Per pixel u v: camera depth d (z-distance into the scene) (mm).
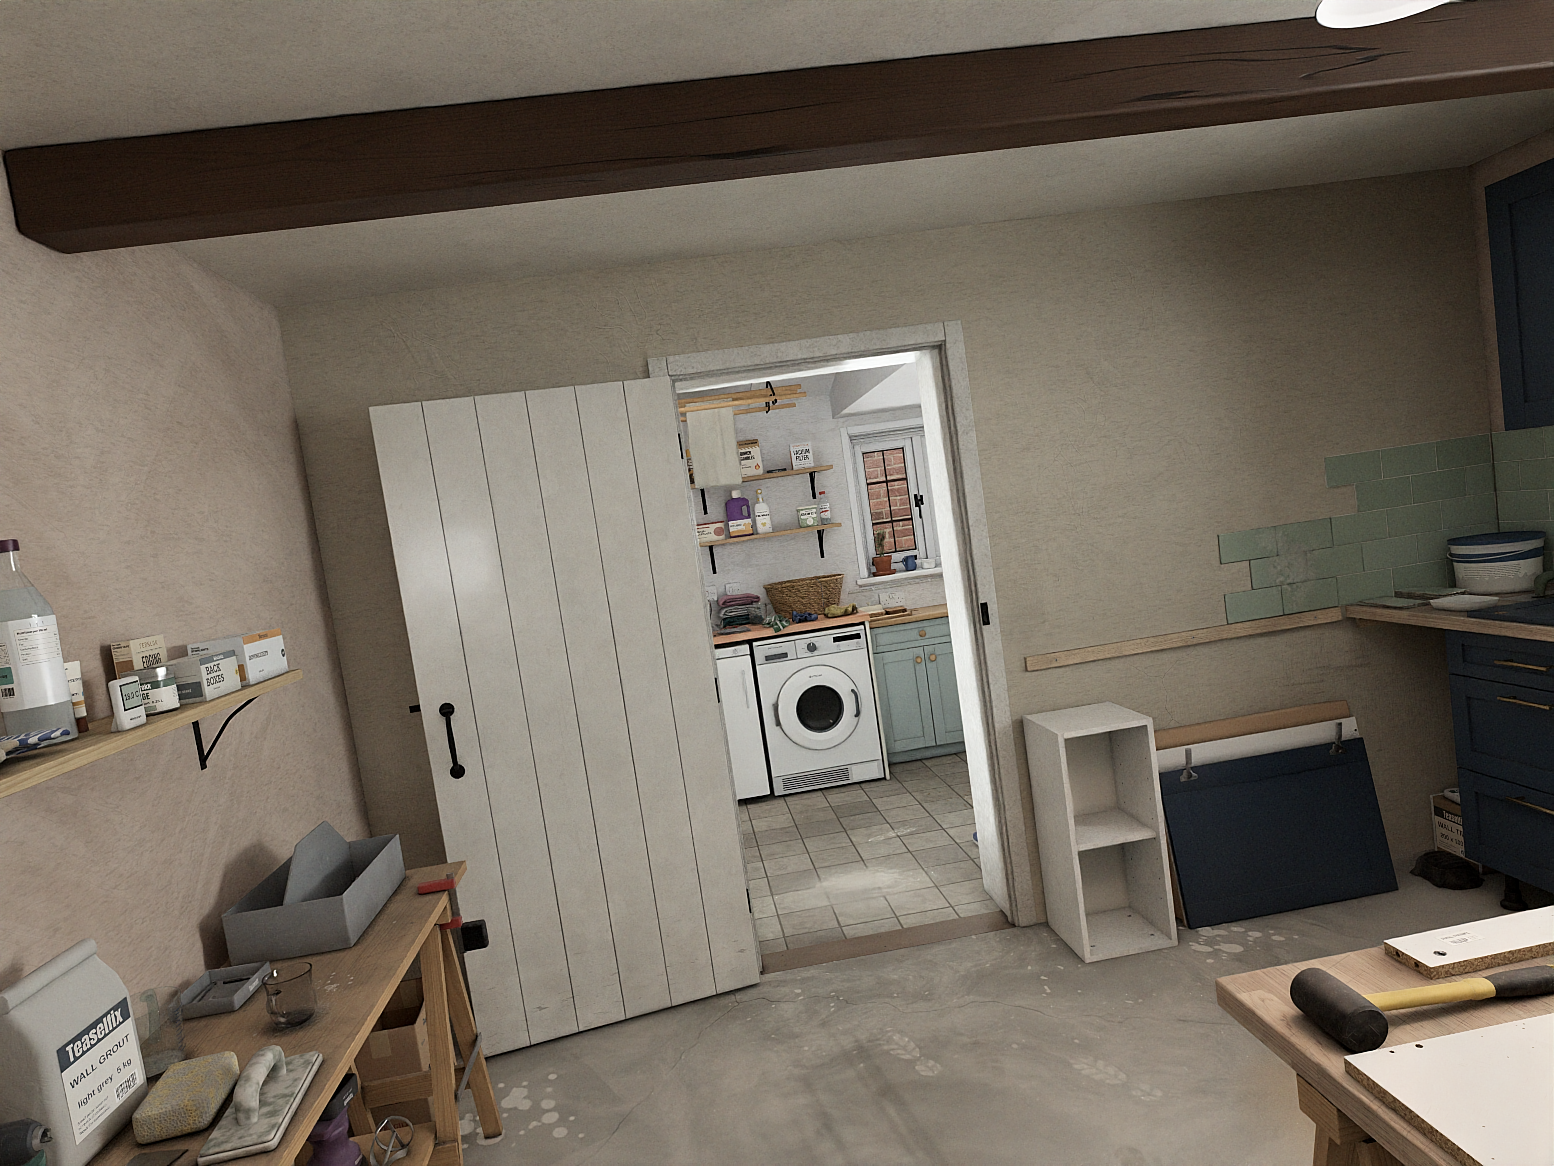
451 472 2862
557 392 2935
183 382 2295
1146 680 3328
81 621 1766
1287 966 1309
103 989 1443
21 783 1255
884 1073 2594
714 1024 2977
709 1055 2806
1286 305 3294
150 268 2220
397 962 1905
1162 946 3046
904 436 5950
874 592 5840
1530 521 3286
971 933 3335
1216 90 1956
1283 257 3282
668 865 3081
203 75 1594
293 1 1428
